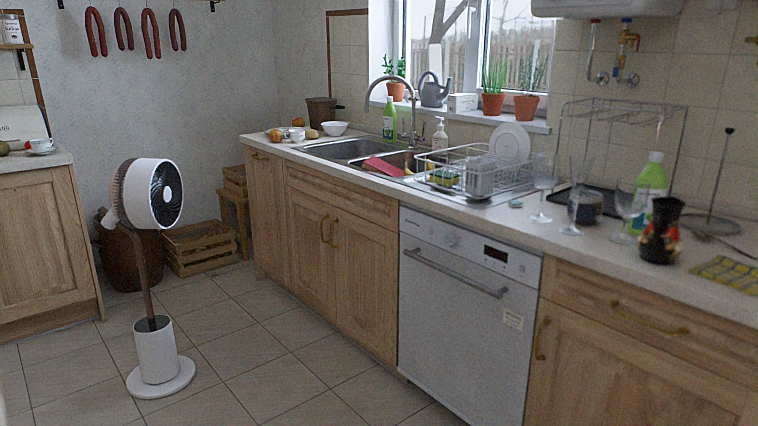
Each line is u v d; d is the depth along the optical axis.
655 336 1.174
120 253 2.782
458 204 1.603
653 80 1.591
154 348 2.052
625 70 1.651
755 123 1.408
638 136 1.664
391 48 2.734
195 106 3.181
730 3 1.383
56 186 2.314
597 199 1.384
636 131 1.666
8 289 2.303
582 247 1.278
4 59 2.512
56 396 2.076
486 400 1.680
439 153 2.235
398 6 2.634
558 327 1.384
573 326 1.345
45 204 2.306
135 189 1.756
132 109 2.953
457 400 1.800
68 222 2.385
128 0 2.794
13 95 2.573
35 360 2.307
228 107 3.320
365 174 1.951
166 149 3.138
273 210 2.644
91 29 2.618
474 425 1.754
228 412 1.984
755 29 1.362
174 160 3.187
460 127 2.263
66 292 2.461
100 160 2.917
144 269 1.999
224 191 3.347
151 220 1.798
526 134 1.853
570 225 1.424
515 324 1.506
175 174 1.959
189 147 3.226
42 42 2.598
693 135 1.536
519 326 1.495
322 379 2.170
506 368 1.576
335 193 2.139
